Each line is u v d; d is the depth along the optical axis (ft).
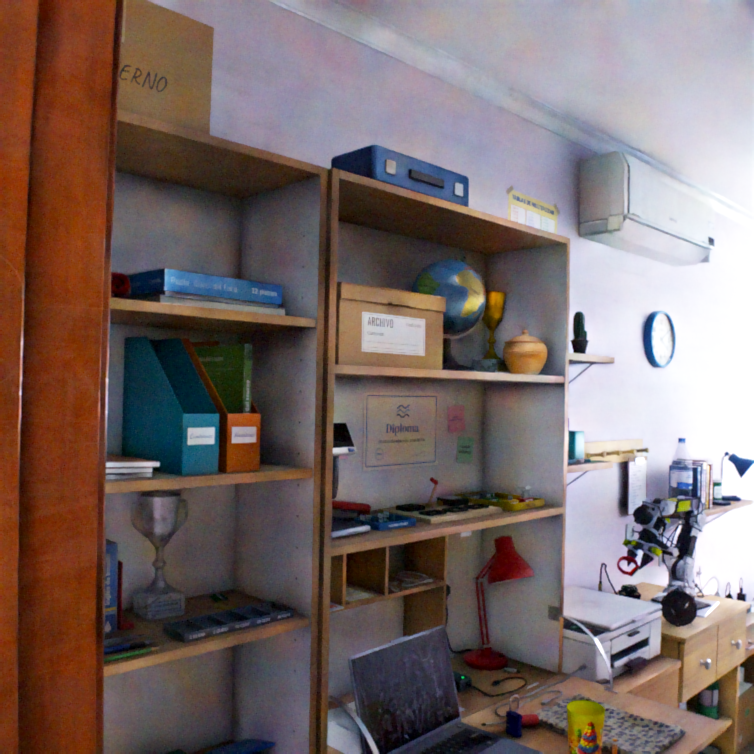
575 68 7.335
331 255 4.914
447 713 5.597
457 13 6.314
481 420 7.564
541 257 7.127
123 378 4.907
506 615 7.303
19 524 1.467
